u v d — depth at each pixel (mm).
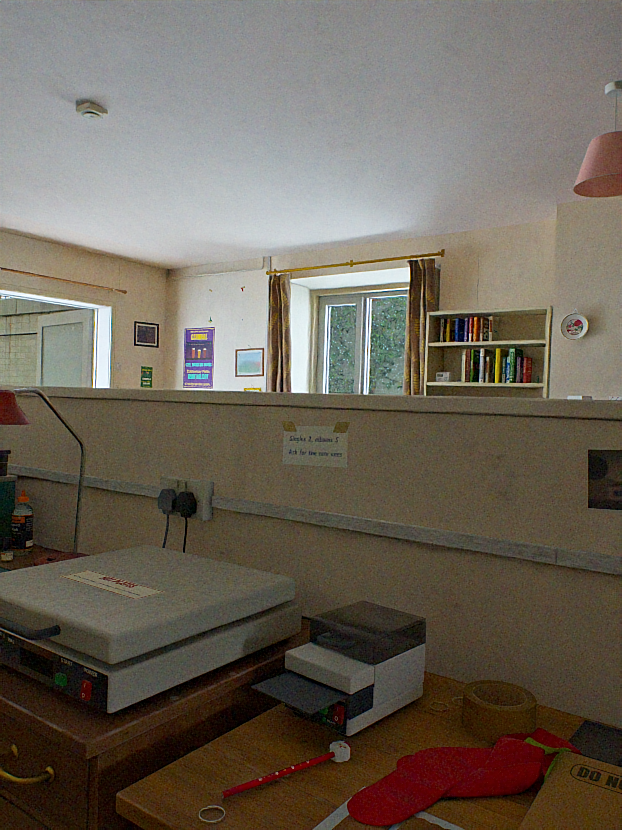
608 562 1018
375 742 937
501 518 1133
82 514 1820
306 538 1374
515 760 875
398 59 2521
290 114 3038
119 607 995
